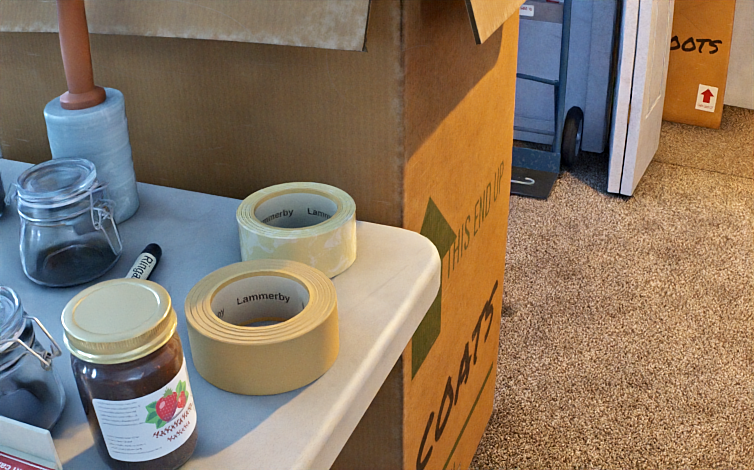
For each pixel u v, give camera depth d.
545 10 2.401
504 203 1.383
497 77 1.177
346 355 0.640
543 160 2.614
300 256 0.712
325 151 0.883
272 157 0.911
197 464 0.537
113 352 0.461
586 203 2.456
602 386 1.731
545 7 2.396
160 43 0.892
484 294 1.357
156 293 0.499
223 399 0.595
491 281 1.393
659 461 1.527
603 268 2.147
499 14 0.829
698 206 2.446
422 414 1.120
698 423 1.613
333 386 0.608
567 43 2.403
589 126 2.739
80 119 0.756
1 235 0.812
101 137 0.774
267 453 0.547
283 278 0.656
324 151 0.883
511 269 2.142
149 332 0.468
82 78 0.765
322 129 0.871
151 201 0.870
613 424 1.634
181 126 0.938
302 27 0.718
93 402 0.480
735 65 3.129
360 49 0.701
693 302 1.998
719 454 1.531
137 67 0.920
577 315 1.964
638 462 1.528
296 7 0.717
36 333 0.663
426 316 1.047
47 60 0.968
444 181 1.010
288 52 0.840
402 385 1.009
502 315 1.974
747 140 2.895
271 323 0.677
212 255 0.772
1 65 1.004
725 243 2.248
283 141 0.896
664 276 2.100
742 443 1.549
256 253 0.722
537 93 2.769
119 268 0.753
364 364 0.632
